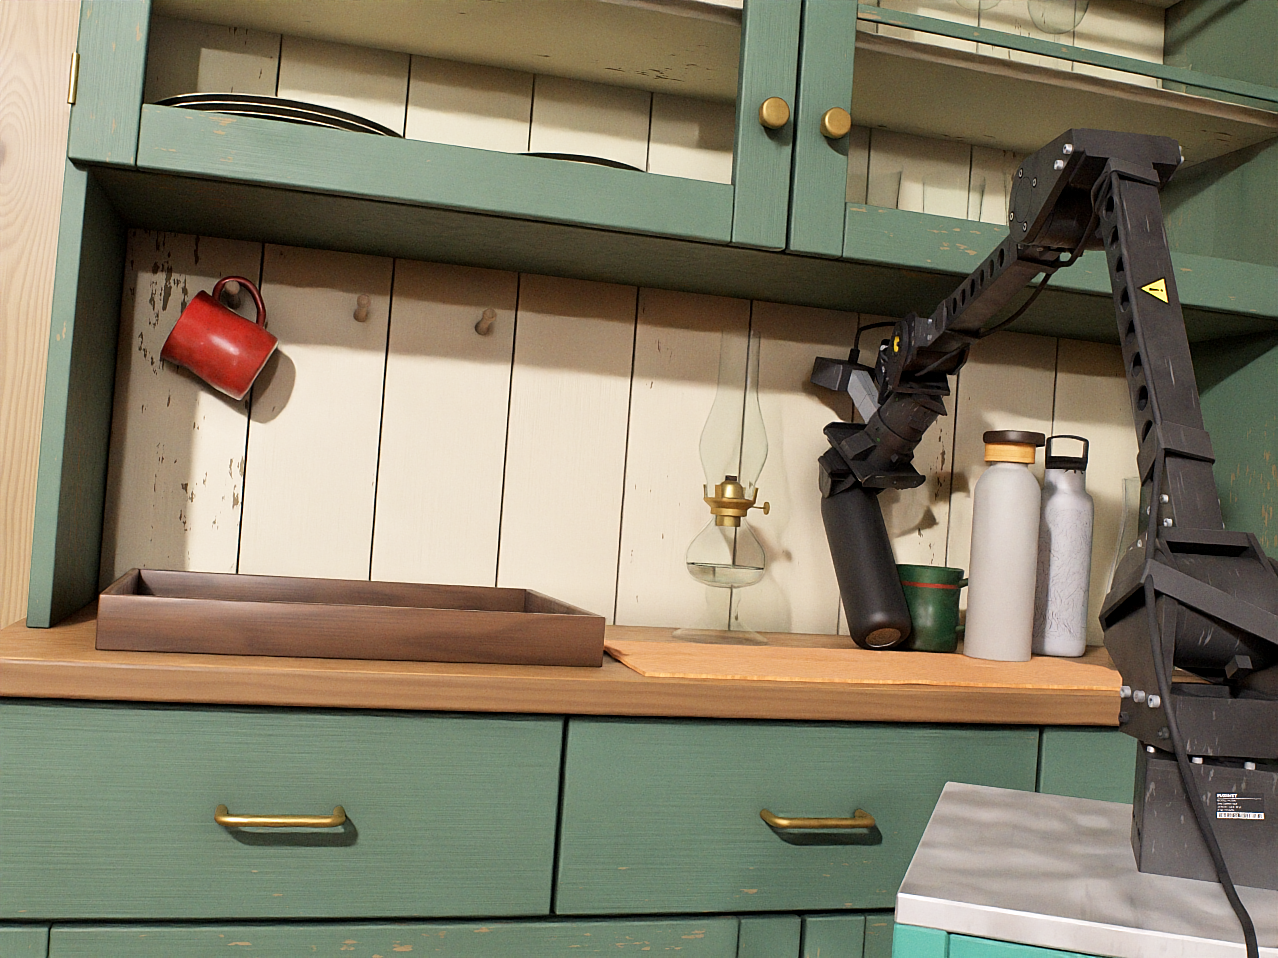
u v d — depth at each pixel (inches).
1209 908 25.78
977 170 65.26
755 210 49.49
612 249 51.92
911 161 64.25
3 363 54.11
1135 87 56.49
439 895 40.18
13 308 54.23
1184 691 29.05
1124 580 30.67
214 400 55.17
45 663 36.56
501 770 40.74
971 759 45.28
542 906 41.07
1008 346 65.67
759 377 61.96
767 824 43.18
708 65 56.32
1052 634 59.25
